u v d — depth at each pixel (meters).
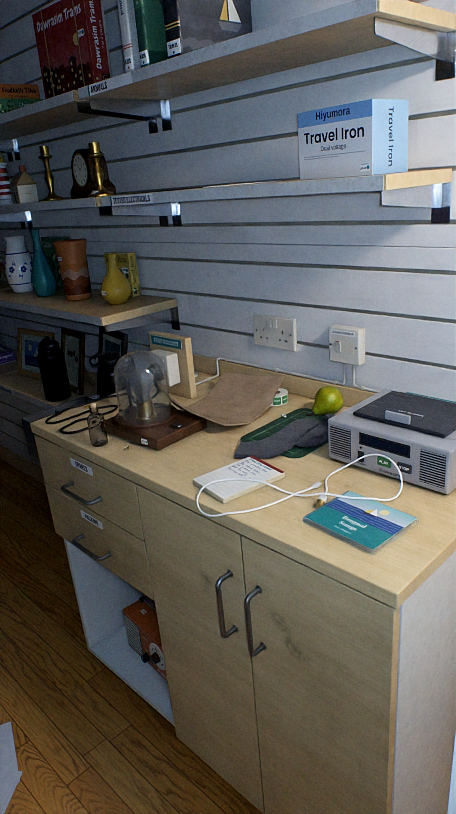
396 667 0.882
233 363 1.731
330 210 1.352
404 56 1.125
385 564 0.879
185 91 1.497
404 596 0.833
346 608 0.902
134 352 2.110
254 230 1.534
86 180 1.734
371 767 0.978
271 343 1.604
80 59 1.645
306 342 1.542
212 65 1.191
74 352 2.118
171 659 1.393
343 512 1.003
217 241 1.643
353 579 0.868
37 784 1.511
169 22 1.196
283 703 1.108
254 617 1.088
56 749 1.606
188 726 1.443
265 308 1.592
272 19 1.303
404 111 1.064
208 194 1.277
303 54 1.157
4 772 1.548
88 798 1.465
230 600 1.128
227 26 1.266
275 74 1.343
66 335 2.157
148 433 1.345
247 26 1.305
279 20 1.291
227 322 1.716
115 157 1.848
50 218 2.240
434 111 1.118
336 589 0.905
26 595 2.251
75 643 1.988
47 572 2.379
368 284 1.342
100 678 1.834
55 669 1.884
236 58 1.142
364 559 0.894
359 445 1.144
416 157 1.171
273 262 1.538
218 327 1.750
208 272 1.708
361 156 1.063
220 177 1.561
